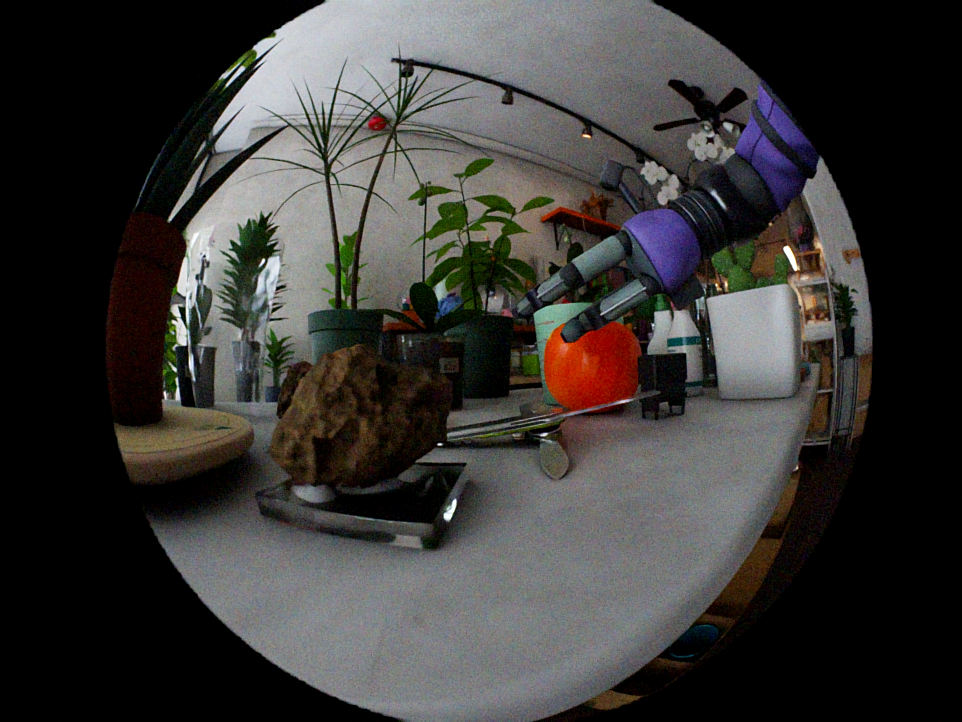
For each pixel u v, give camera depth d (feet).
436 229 2.308
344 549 0.283
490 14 3.821
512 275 2.494
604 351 1.107
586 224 10.658
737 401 1.029
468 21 4.051
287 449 0.333
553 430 0.770
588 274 0.780
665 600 0.172
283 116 5.934
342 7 2.441
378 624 0.166
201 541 0.187
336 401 0.360
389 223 7.946
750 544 0.276
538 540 0.318
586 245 11.243
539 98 6.987
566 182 11.148
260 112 5.307
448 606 0.202
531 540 0.320
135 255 0.251
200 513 0.253
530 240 10.035
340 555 0.269
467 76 6.057
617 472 0.522
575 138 8.928
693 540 0.245
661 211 0.759
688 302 0.813
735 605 1.293
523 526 0.358
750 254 1.083
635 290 0.776
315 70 4.623
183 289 5.834
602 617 0.168
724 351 1.111
